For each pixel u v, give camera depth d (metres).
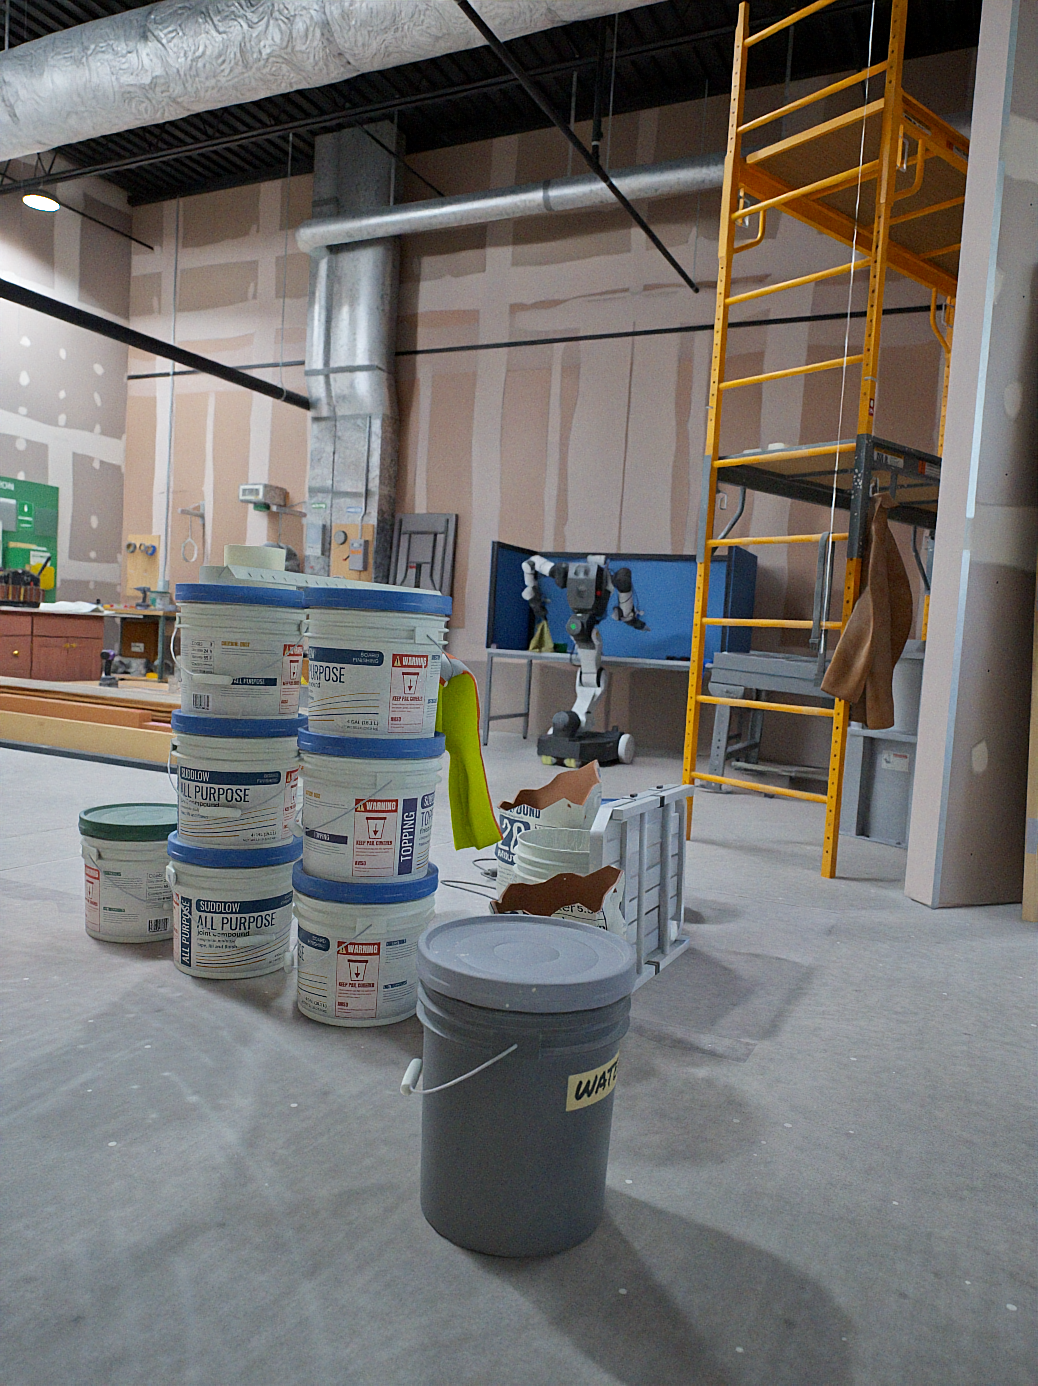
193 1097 1.671
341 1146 1.542
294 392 8.475
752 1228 1.389
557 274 7.887
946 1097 1.845
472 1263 1.274
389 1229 1.336
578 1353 1.125
